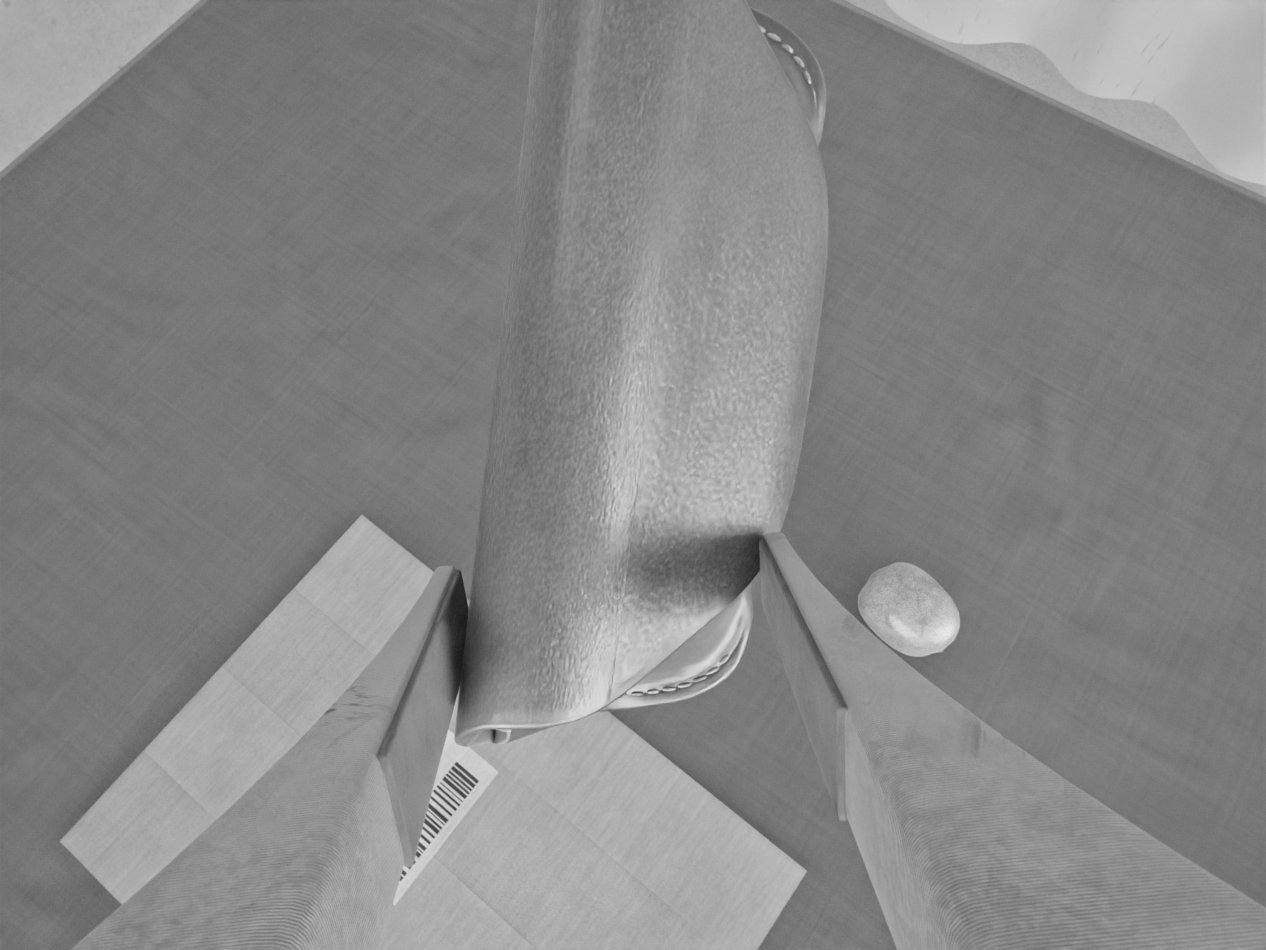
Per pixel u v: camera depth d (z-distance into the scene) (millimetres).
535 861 396
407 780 109
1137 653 430
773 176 145
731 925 386
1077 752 414
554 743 414
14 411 486
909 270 510
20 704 429
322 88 566
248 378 491
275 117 558
